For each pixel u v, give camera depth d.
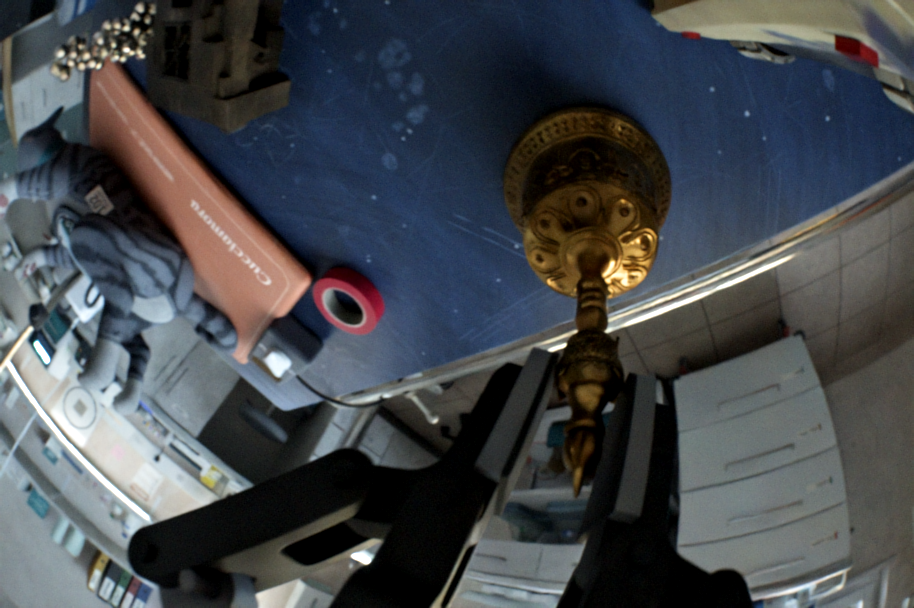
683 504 0.709
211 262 0.301
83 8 0.527
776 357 0.755
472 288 0.234
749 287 0.838
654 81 0.115
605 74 0.123
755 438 0.664
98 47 0.112
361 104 0.170
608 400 0.071
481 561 1.070
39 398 0.890
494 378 0.079
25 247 0.959
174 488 1.396
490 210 0.191
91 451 1.077
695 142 0.125
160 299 0.266
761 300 0.842
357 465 0.057
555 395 1.507
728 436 0.743
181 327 1.346
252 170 0.226
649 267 0.116
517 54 0.130
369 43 0.144
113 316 0.182
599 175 0.107
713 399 0.867
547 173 0.124
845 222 0.124
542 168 0.130
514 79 0.139
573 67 0.126
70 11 0.448
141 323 0.292
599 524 0.051
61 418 0.916
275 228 0.259
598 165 0.112
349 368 0.367
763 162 0.113
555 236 0.117
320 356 0.373
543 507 1.275
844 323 0.697
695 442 0.820
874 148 0.063
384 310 0.280
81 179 0.201
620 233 0.107
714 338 1.012
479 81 0.145
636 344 1.161
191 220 0.268
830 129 0.079
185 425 1.209
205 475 1.497
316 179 0.214
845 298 0.651
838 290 0.656
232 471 1.276
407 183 0.197
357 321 0.285
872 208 0.101
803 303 0.763
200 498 1.467
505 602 0.944
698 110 0.115
